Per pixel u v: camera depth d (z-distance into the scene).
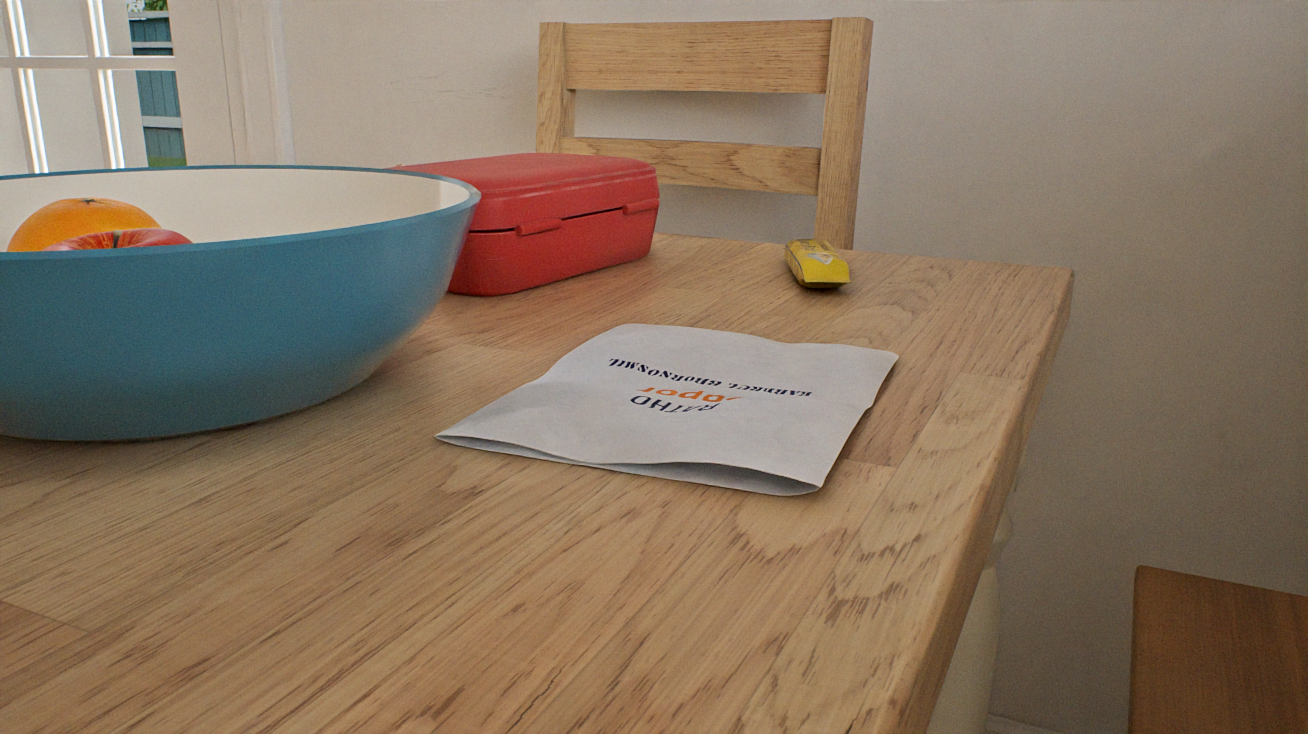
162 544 0.319
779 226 1.267
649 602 0.286
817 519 0.339
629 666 0.256
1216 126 1.037
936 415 0.439
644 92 1.300
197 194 0.587
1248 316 1.068
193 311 0.352
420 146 1.474
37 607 0.282
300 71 1.534
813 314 0.613
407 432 0.416
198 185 0.587
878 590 0.293
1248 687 0.758
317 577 0.299
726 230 1.299
